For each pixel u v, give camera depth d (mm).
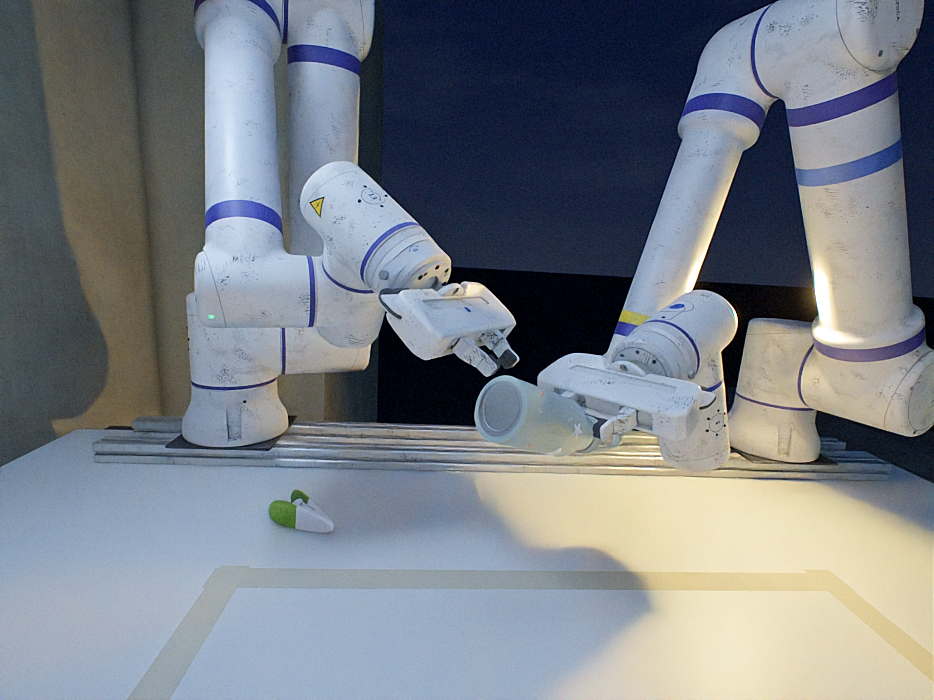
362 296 647
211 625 556
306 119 872
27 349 1112
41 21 1110
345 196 577
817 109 691
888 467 1057
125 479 873
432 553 714
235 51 717
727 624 607
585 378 609
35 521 732
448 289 555
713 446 700
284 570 657
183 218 1550
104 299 1361
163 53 1448
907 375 811
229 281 598
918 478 1091
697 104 788
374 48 2486
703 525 837
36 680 476
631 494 933
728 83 760
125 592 599
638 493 939
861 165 699
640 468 1015
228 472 923
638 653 554
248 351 920
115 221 1392
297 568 663
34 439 1143
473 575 670
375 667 514
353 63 882
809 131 715
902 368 816
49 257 1163
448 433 1095
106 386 1386
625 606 628
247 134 678
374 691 486
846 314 819
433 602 614
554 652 548
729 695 506
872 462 1061
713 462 709
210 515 776
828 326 862
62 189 1193
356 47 881
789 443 1022
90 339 1313
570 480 976
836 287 807
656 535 797
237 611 580
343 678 499
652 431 533
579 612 612
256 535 731
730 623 609
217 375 911
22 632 531
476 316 569
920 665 561
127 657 508
